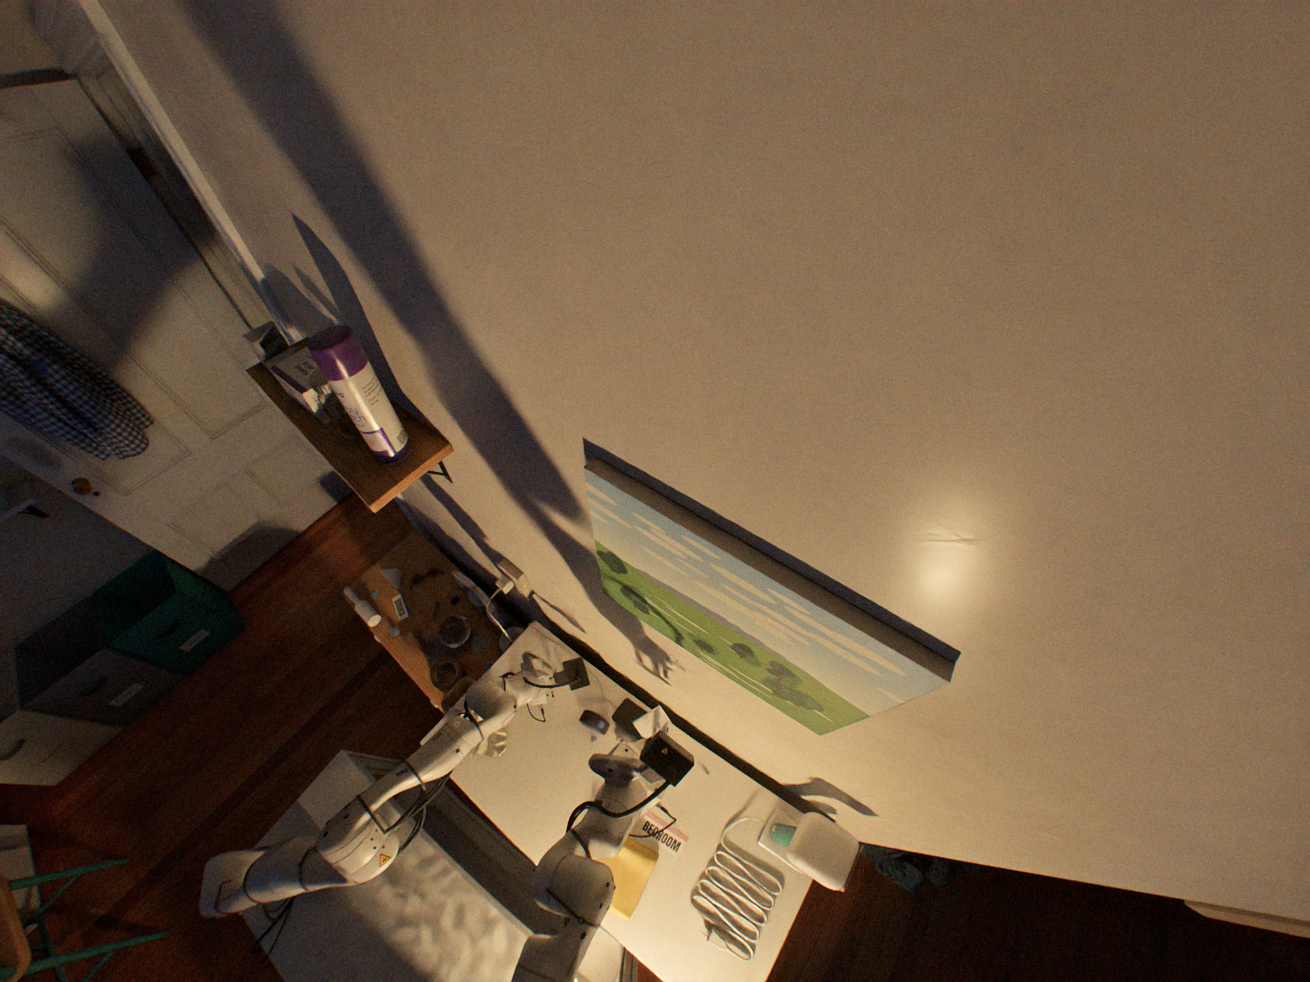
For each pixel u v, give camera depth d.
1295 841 0.181
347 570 2.091
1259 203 0.083
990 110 0.108
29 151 0.873
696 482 0.342
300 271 0.644
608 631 0.843
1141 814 0.252
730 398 0.263
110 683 1.385
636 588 0.524
